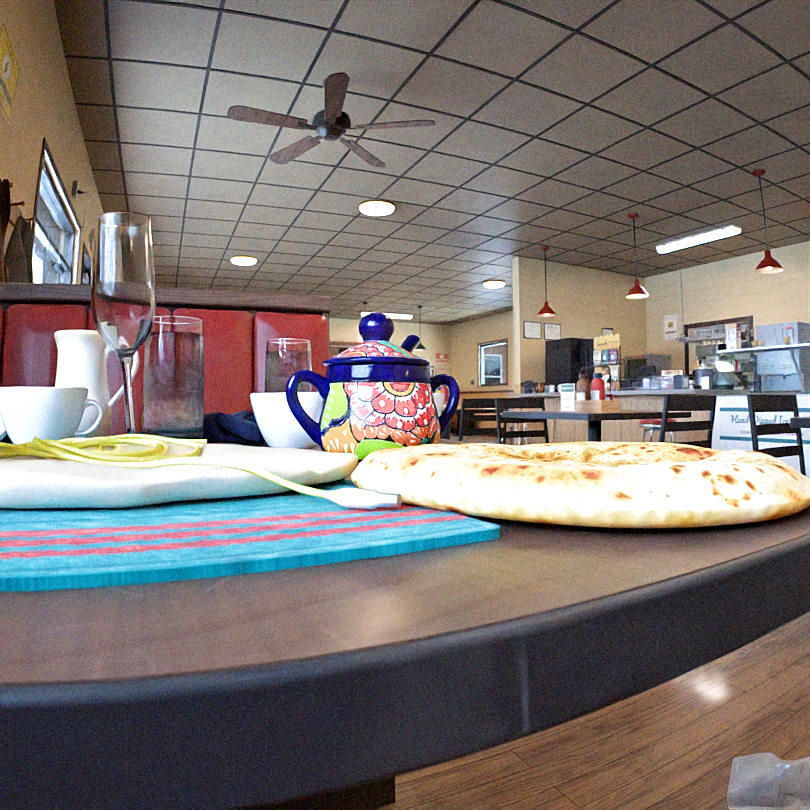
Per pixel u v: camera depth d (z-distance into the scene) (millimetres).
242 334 1240
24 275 2032
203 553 167
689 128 3721
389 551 185
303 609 134
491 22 2683
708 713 1226
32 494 206
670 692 1360
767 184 4582
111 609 125
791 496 201
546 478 214
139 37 2631
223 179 4828
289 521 218
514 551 189
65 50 2619
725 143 3887
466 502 222
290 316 1299
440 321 14178
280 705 100
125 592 138
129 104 3353
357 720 107
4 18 1572
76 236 4036
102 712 86
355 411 468
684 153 4148
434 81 3315
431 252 7569
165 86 3188
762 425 1999
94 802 84
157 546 172
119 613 123
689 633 151
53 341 1055
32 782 79
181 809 91
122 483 220
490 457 263
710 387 5272
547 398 7235
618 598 140
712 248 6856
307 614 130
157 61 2895
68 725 83
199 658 103
